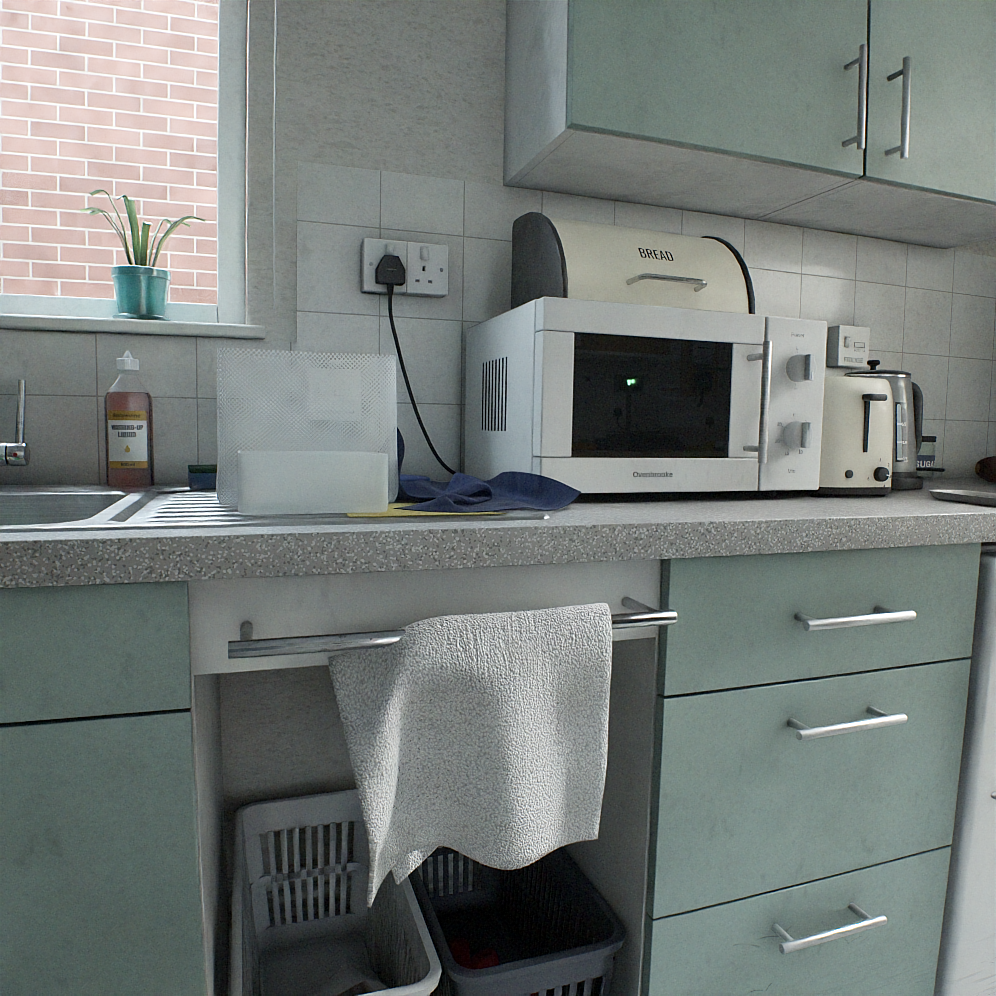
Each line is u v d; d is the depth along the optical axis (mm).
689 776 868
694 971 901
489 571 784
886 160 1247
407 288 1259
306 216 1229
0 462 1010
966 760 1027
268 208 1216
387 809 638
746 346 1047
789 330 1069
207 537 652
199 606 693
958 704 1006
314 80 1219
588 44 1054
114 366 1156
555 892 1110
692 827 877
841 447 1137
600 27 1058
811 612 904
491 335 1144
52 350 1126
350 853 1366
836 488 1140
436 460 1341
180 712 678
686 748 863
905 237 1607
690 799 872
